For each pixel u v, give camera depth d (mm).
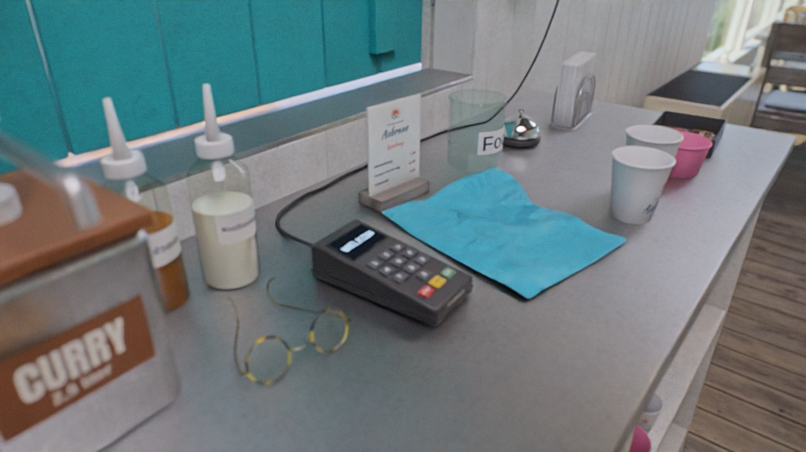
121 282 419
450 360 549
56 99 726
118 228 402
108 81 764
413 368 538
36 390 390
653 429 1017
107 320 418
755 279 2370
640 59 2061
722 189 911
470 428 475
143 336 447
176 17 811
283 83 996
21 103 692
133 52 779
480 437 467
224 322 597
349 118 942
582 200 870
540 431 473
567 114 1161
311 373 531
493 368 539
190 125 925
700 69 2483
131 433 468
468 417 486
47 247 369
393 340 574
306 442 461
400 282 604
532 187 912
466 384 520
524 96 1394
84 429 429
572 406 498
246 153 797
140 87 800
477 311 618
